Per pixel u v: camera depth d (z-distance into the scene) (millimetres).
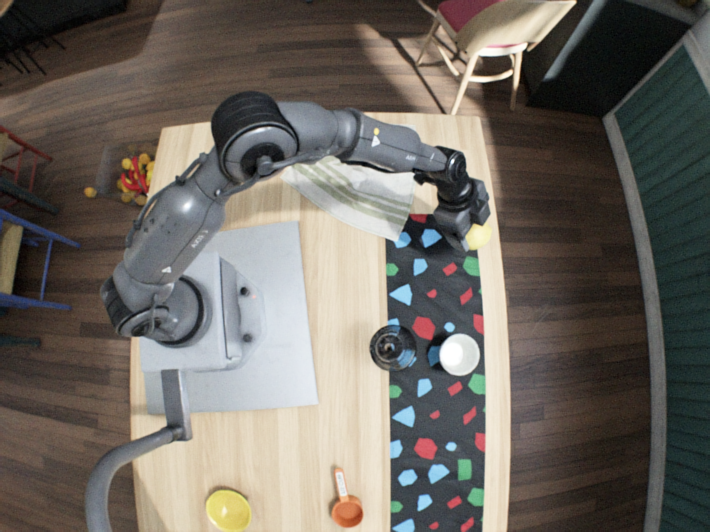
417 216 797
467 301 754
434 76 1908
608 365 1534
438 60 1939
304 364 717
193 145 846
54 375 1525
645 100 1459
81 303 1615
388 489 667
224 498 651
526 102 1842
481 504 653
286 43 1977
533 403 1505
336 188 804
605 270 1645
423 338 737
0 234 1231
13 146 1871
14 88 2015
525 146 1804
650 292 1561
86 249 1683
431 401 708
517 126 1833
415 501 659
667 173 1388
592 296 1615
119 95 1921
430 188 813
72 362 1544
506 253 1666
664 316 1450
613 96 1647
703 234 1189
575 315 1595
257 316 694
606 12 1104
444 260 774
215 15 2067
